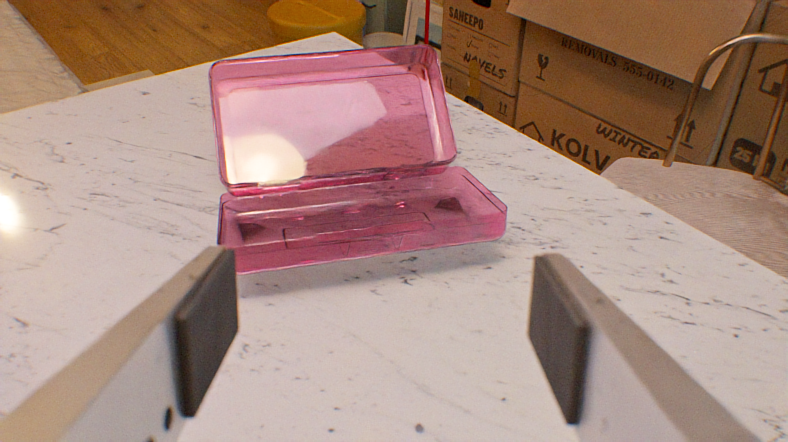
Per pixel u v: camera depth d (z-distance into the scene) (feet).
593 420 0.313
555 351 0.361
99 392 0.238
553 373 0.365
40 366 1.310
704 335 1.395
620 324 0.309
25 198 1.795
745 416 1.225
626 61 5.168
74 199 1.793
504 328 1.409
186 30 10.807
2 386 1.267
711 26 4.394
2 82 4.605
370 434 1.190
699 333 1.400
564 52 5.636
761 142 4.600
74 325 1.404
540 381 1.292
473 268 1.570
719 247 1.643
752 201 3.791
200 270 0.373
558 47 5.669
